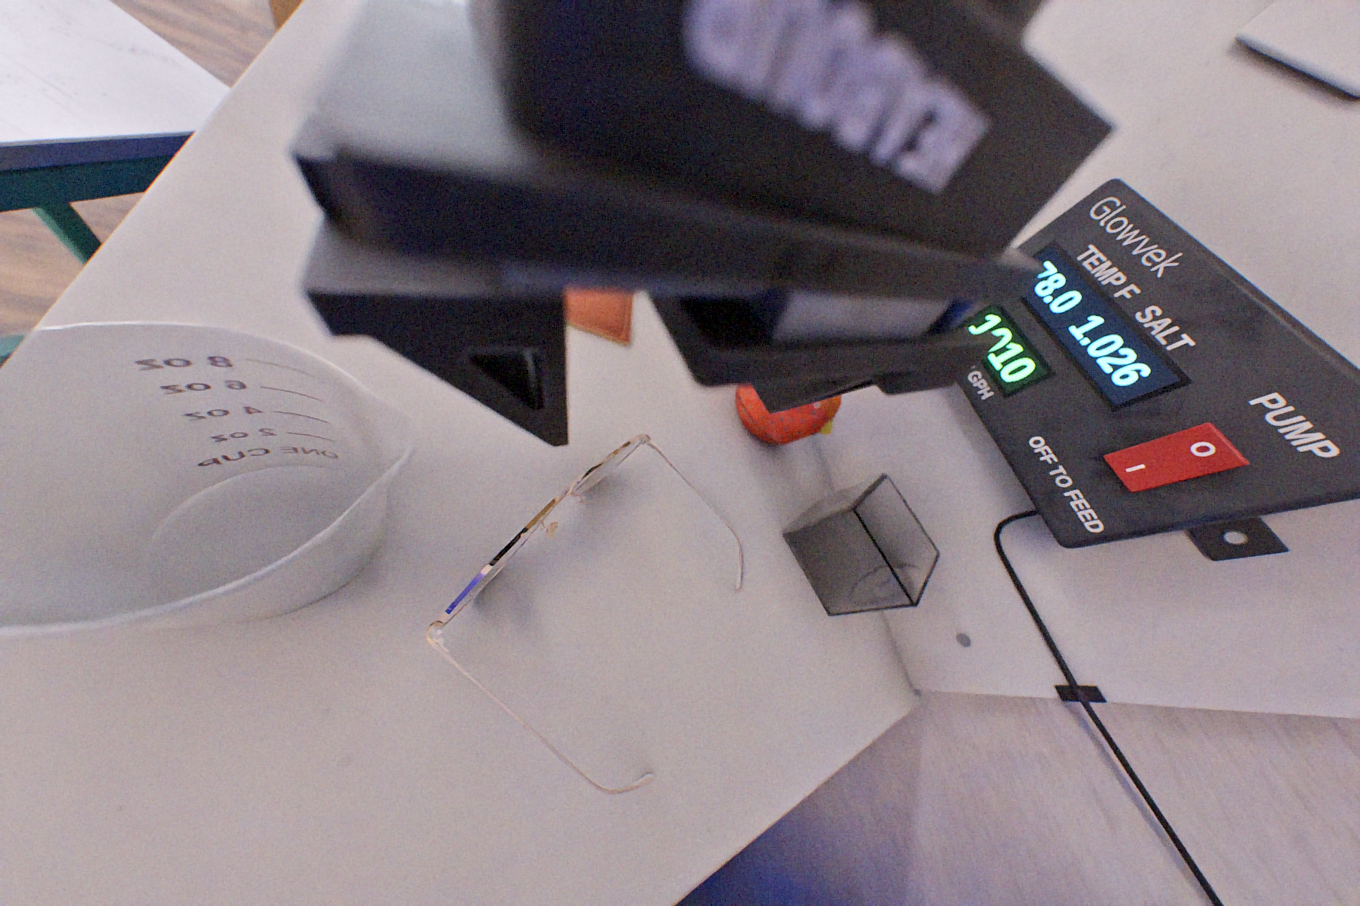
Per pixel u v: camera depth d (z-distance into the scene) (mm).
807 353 55
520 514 193
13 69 229
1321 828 164
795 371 57
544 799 147
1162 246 180
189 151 186
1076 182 238
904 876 307
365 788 124
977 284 59
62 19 257
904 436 321
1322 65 166
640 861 155
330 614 138
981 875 264
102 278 146
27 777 95
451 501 178
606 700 175
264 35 1278
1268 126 180
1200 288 170
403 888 119
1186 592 190
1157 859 201
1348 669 154
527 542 189
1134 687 202
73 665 105
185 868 101
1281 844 171
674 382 314
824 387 100
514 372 76
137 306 148
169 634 117
